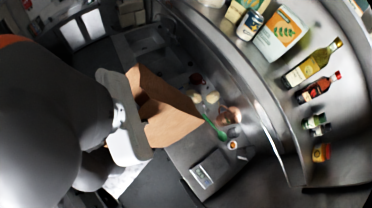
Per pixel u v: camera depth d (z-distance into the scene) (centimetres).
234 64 69.4
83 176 26.0
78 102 8.4
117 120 18.6
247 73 63.7
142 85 31.8
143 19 124.5
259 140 73.7
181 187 138.0
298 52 31.5
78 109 8.3
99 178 31.1
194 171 68.0
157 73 112.2
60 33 120.0
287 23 21.7
